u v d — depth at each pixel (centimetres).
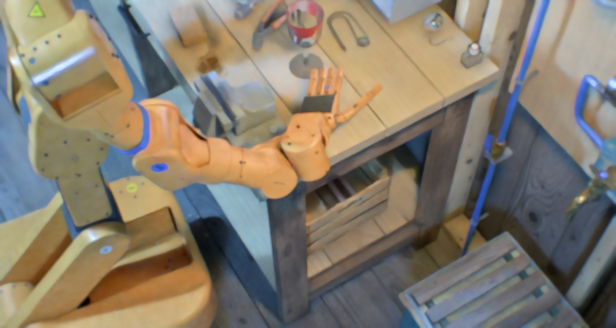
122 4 247.3
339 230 250.1
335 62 199.1
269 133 186.5
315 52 200.9
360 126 188.7
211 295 227.6
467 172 248.7
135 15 226.3
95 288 242.4
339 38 202.5
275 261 222.2
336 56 200.1
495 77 198.7
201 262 229.0
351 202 262.0
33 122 156.7
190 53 201.6
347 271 251.4
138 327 218.5
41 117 155.7
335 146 185.8
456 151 227.1
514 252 229.6
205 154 157.2
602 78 165.3
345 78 197.0
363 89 194.5
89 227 201.1
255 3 207.1
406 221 257.9
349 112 175.9
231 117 175.4
